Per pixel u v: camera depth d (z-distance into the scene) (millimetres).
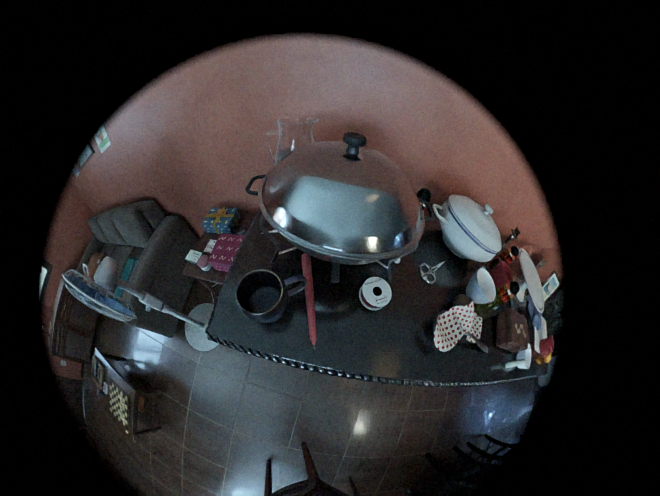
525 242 396
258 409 1114
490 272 374
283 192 228
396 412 1071
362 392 1148
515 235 309
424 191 334
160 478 710
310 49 143
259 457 963
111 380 725
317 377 1200
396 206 203
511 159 166
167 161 608
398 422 1038
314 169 204
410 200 214
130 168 591
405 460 888
